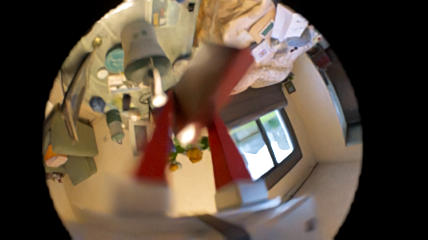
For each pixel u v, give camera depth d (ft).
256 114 5.377
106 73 0.812
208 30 2.189
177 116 0.255
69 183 3.389
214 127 0.250
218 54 0.192
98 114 4.130
